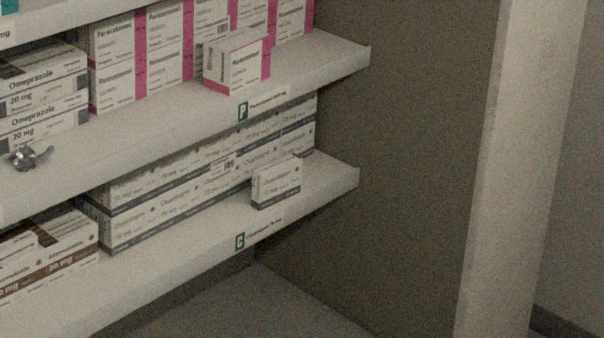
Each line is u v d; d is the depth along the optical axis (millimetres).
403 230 1715
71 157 1318
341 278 1865
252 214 1617
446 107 1577
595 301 3012
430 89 1591
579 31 1626
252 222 1595
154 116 1427
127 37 1420
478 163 1556
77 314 1384
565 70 1635
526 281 1794
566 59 1625
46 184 1249
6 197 1227
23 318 1376
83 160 1311
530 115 1595
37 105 1339
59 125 1375
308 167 1756
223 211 1625
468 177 1579
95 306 1400
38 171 1285
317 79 1579
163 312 1890
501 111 1520
